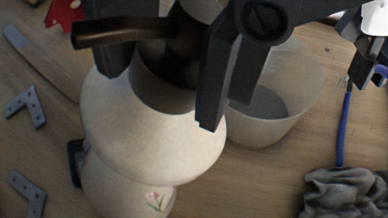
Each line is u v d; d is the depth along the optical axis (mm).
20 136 124
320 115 286
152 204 89
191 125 78
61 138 155
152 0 77
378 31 204
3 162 87
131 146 61
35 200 86
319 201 187
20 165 101
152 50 70
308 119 277
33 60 193
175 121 73
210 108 58
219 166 207
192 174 72
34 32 224
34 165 114
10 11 221
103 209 81
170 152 68
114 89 68
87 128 57
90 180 82
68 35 250
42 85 183
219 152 88
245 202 184
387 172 215
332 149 253
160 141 67
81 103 62
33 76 182
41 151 130
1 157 88
